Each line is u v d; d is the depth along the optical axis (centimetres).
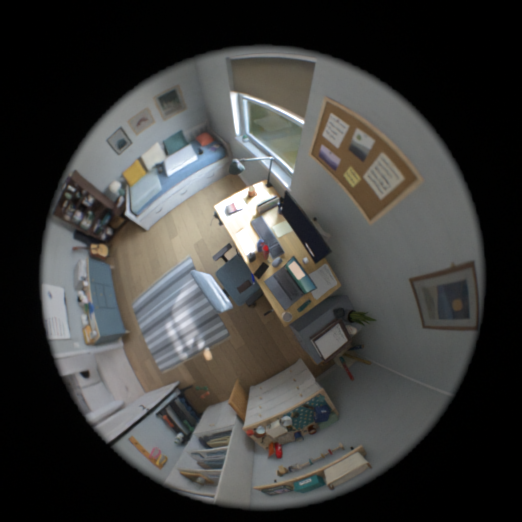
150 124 109.2
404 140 21.7
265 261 136.8
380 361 117.5
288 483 33.7
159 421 102.3
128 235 224.3
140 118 84.5
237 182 235.5
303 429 94.2
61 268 80.1
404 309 68.2
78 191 81.1
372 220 66.2
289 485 32.8
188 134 175.9
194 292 206.0
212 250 215.9
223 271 162.7
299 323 156.4
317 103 40.8
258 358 192.5
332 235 114.3
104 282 172.1
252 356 192.9
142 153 149.9
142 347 191.5
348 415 89.5
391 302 79.7
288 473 51.4
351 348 158.1
